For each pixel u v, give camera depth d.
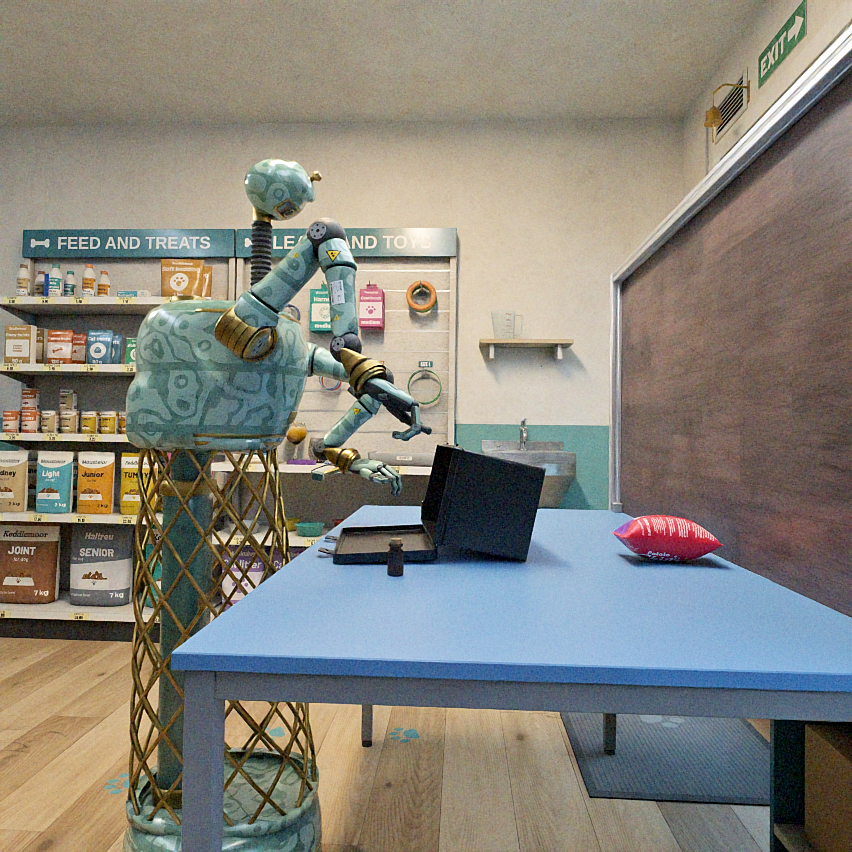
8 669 2.488
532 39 2.525
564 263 3.138
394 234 3.099
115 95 2.993
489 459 1.097
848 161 0.811
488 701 0.627
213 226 3.244
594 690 0.622
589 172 3.140
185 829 0.639
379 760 1.835
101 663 2.566
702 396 1.280
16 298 2.934
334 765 1.803
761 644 0.683
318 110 3.105
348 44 2.575
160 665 1.222
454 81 2.833
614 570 1.054
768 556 1.003
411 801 1.632
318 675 0.636
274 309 1.157
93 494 2.886
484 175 3.170
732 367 1.143
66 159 3.297
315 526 2.821
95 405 3.224
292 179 1.307
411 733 2.001
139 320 3.220
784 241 0.967
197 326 1.232
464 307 3.162
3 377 3.292
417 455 2.845
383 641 0.675
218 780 0.654
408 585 0.928
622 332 1.904
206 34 2.524
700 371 1.292
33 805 1.590
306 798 1.292
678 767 1.810
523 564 1.092
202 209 3.249
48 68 2.777
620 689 0.621
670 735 2.005
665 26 2.434
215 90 2.936
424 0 2.308
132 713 1.266
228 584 2.849
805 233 0.909
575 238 3.137
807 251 0.903
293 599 0.840
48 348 2.968
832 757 1.246
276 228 3.135
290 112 3.128
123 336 3.223
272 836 1.216
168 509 1.298
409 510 1.849
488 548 1.094
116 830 1.496
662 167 3.120
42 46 2.619
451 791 1.680
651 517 1.131
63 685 2.340
